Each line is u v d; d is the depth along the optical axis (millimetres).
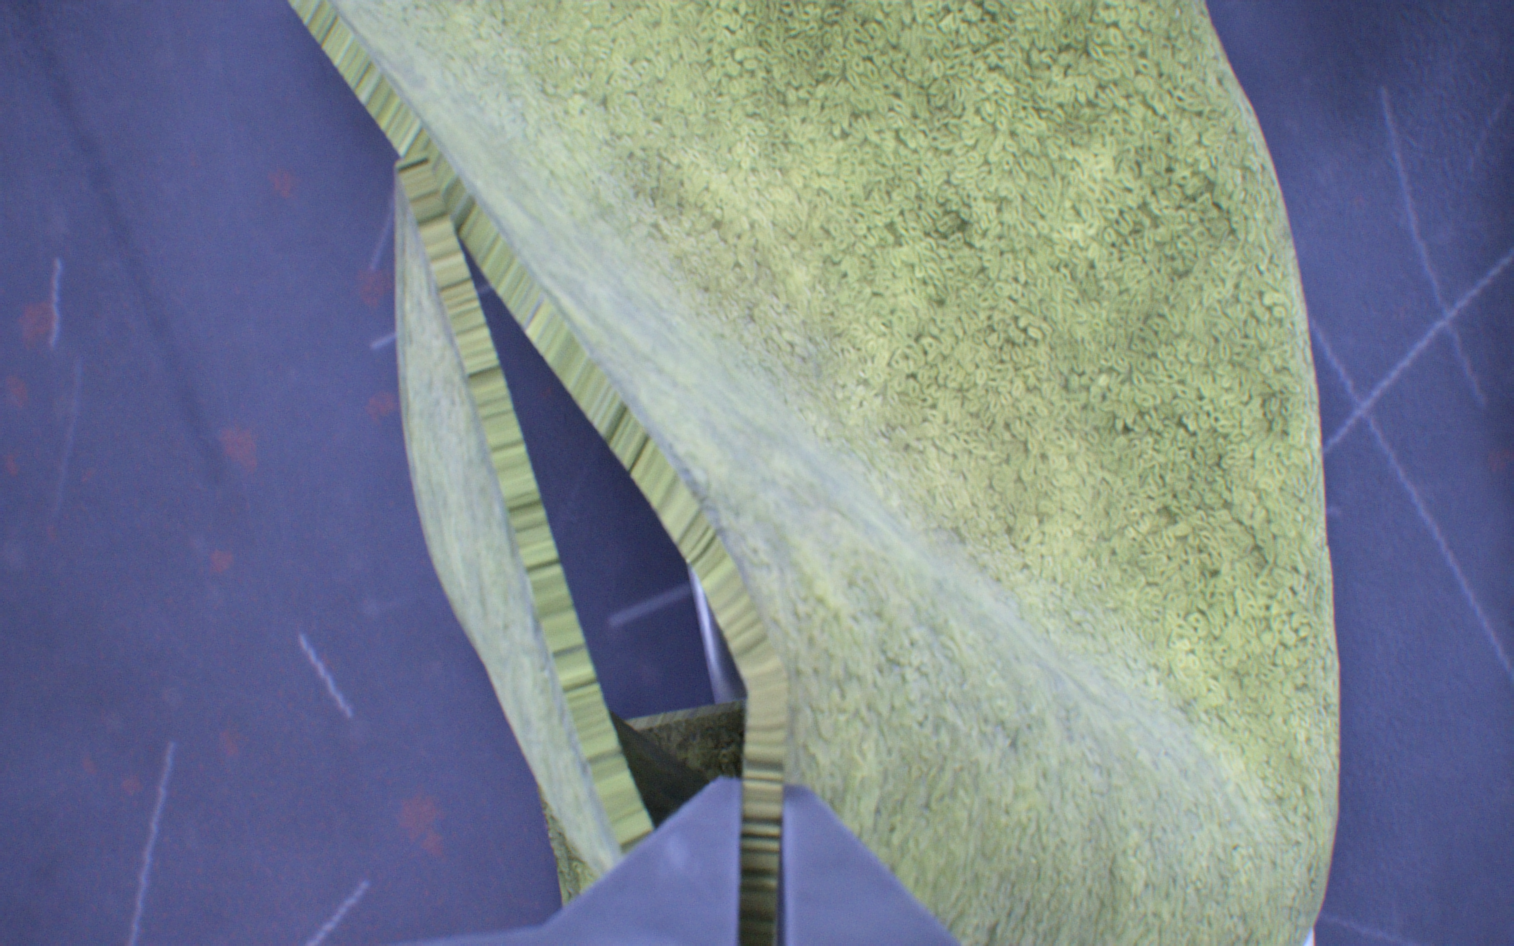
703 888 216
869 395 377
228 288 411
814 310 379
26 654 426
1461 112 399
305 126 405
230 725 428
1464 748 423
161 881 434
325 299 411
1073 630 374
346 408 415
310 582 422
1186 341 381
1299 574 389
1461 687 420
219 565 422
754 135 384
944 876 284
